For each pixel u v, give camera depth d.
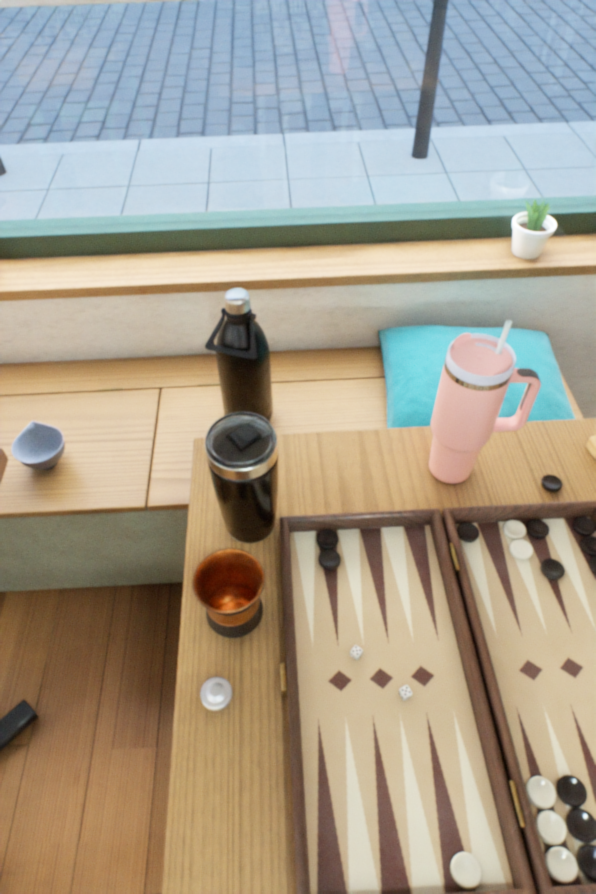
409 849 0.613
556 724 0.686
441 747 0.673
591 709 0.696
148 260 1.493
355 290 1.493
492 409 0.783
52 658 1.525
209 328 1.558
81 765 1.366
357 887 0.594
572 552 0.827
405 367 1.405
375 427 1.436
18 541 1.418
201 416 1.470
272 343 1.604
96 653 1.531
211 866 0.612
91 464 1.380
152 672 1.497
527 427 0.984
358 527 0.857
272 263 1.475
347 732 0.685
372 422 1.447
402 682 0.720
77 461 1.386
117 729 1.413
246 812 0.642
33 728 1.418
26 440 1.367
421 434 0.978
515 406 1.298
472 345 0.782
